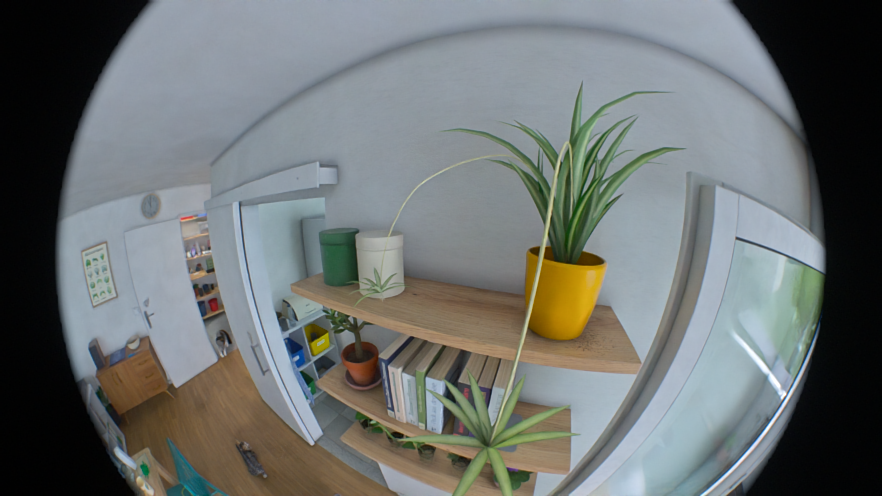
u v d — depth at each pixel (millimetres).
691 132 233
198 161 988
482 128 426
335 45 385
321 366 2478
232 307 1284
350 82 520
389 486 1129
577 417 473
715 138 199
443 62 415
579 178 236
